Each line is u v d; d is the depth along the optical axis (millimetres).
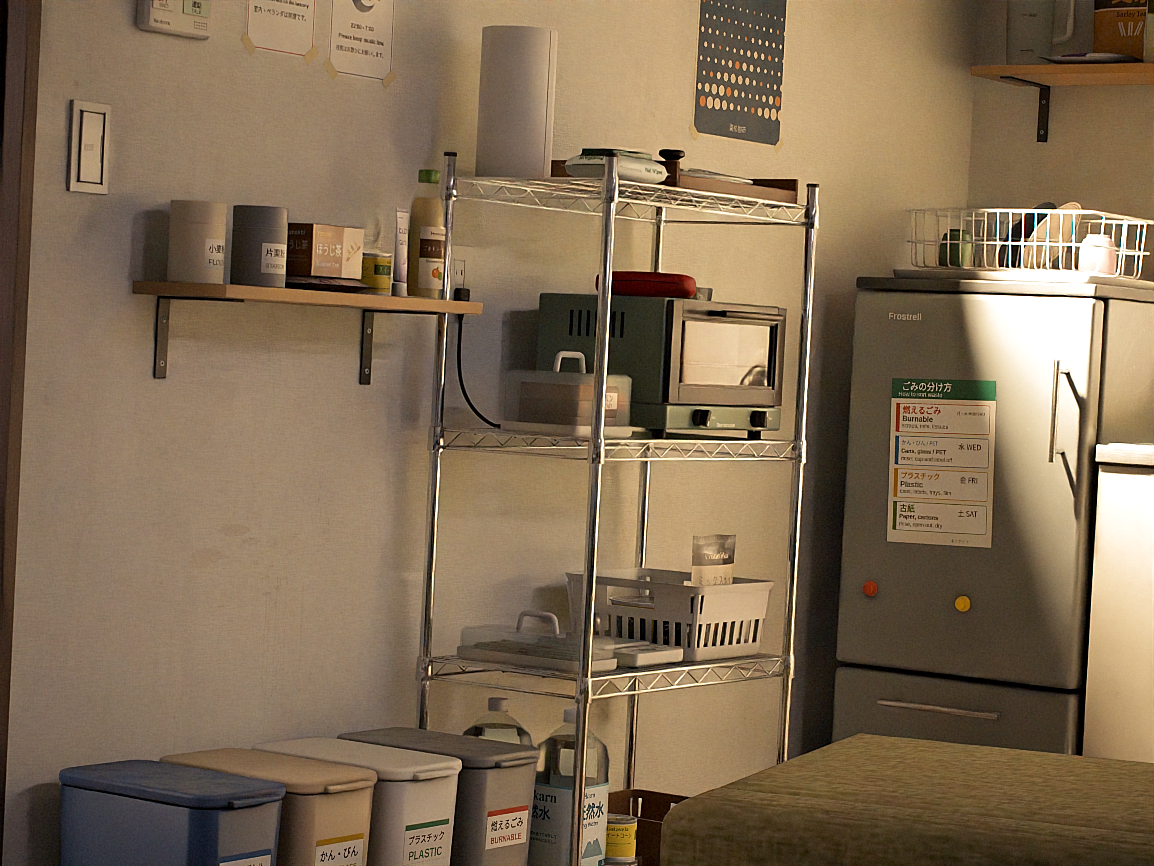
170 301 3906
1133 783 3607
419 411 4370
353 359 4233
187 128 3913
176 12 3848
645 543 4801
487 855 4055
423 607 4331
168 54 3874
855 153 5412
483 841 4045
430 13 4334
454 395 4439
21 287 3667
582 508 4742
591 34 4682
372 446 4282
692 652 4471
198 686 3999
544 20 4573
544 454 4212
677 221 4766
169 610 3941
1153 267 5561
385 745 4108
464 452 4469
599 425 4151
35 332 3703
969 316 5110
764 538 5224
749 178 5108
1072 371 4994
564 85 4629
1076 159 5656
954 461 5124
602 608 4557
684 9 4903
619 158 4190
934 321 5151
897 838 3261
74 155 3732
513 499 4582
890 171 5527
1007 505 5065
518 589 4608
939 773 3611
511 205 4454
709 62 4976
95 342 3793
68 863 3697
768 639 5257
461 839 4037
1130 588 4951
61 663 3777
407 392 4343
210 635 4013
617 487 4823
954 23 5704
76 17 3730
